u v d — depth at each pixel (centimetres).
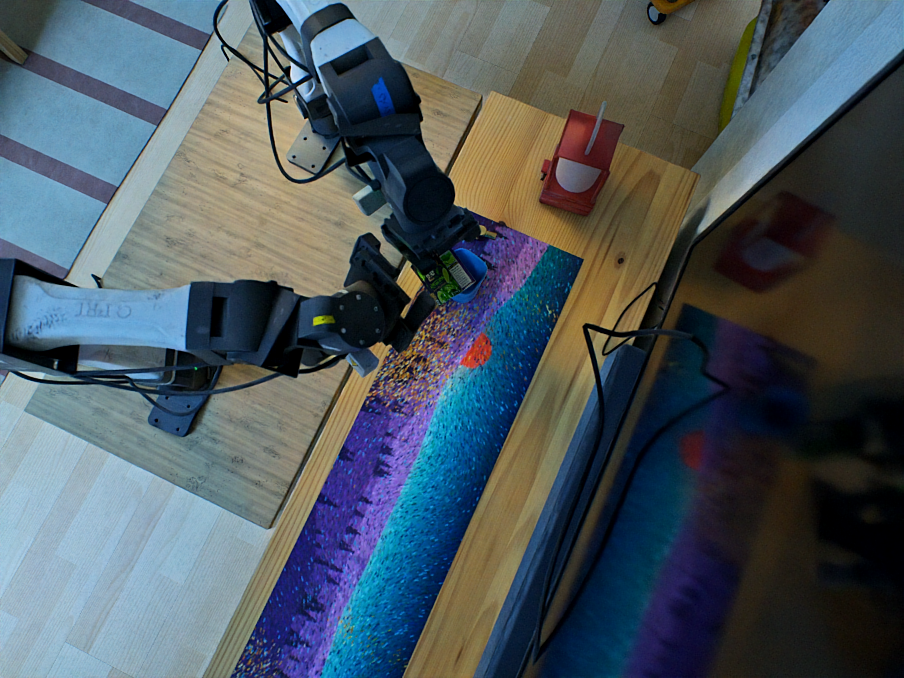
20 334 52.9
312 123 102.3
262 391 97.8
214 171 105.1
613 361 73.8
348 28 56.2
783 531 27.3
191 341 54.2
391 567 90.7
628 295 98.5
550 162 97.9
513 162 103.1
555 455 93.8
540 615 58.3
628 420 62.8
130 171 160.0
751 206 53.6
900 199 30.0
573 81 164.3
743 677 25.5
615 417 71.5
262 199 104.1
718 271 54.8
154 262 102.0
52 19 168.3
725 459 36.4
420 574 90.5
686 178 102.4
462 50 166.3
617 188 102.1
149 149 161.2
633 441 57.6
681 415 47.5
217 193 104.3
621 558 46.6
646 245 100.1
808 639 22.7
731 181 95.8
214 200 104.1
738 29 167.0
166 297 54.8
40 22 168.1
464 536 91.6
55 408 97.4
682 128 161.4
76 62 165.6
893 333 25.8
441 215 58.6
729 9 168.2
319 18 56.4
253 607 89.8
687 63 165.1
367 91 54.6
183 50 166.1
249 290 55.7
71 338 55.0
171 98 163.3
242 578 140.5
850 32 71.5
